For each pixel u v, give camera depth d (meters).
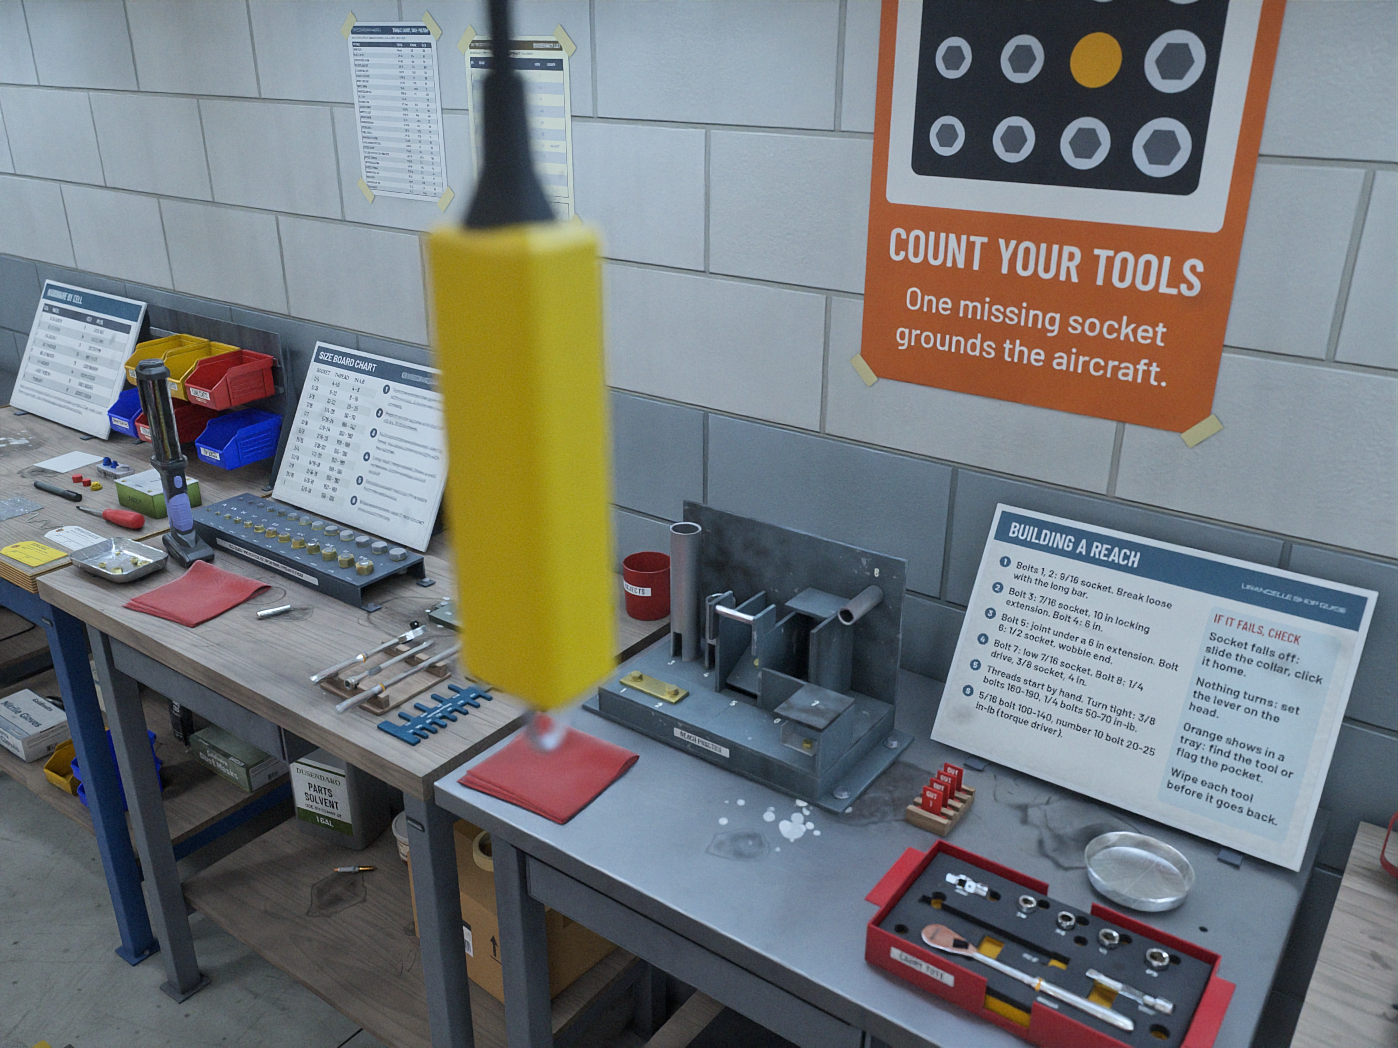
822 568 1.487
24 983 2.288
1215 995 1.041
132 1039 2.162
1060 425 1.422
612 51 1.637
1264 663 1.297
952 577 1.581
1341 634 1.263
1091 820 1.345
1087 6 1.253
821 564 1.486
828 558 1.476
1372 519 1.248
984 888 1.176
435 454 2.030
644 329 1.763
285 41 2.038
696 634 1.583
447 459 0.350
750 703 1.490
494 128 0.309
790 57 1.479
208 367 2.266
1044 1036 1.037
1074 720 1.394
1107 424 1.387
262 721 1.717
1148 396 1.346
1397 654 1.276
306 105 2.059
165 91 2.295
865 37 1.412
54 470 2.397
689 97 1.586
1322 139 1.165
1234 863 1.271
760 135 1.540
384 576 1.852
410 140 1.931
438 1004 1.655
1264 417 1.280
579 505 0.345
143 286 2.574
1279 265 1.224
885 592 1.441
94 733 2.155
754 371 1.667
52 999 2.250
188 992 2.261
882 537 1.627
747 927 1.181
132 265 2.573
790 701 1.375
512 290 0.311
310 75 2.028
